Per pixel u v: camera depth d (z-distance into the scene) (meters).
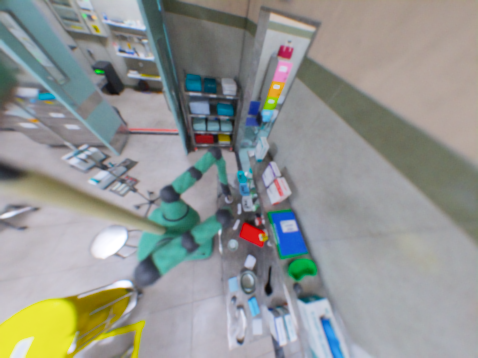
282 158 0.978
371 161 0.435
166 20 1.517
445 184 0.299
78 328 0.751
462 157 0.277
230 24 1.623
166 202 0.648
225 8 1.512
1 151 2.090
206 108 2.071
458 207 0.285
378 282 0.435
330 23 0.555
